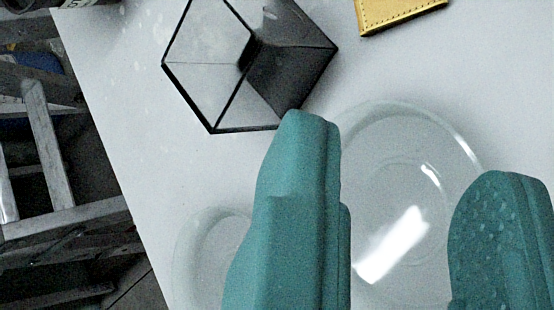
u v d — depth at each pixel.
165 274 0.620
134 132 0.637
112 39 0.651
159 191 0.616
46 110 1.381
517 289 0.118
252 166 0.522
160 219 0.618
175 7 0.576
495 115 0.375
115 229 2.235
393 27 0.419
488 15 0.373
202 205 0.572
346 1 0.443
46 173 1.405
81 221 1.069
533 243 0.125
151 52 0.606
